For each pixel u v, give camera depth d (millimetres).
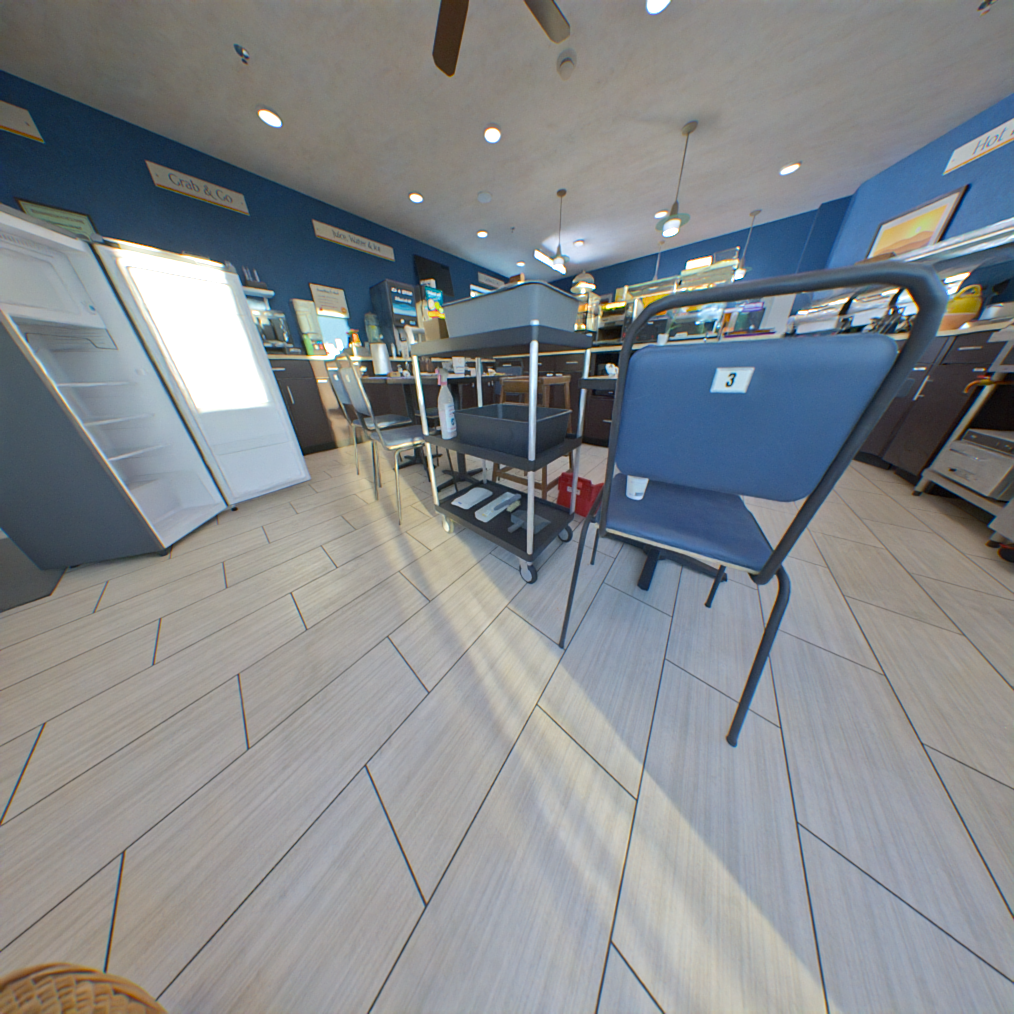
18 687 793
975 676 761
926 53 1708
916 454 1846
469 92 1877
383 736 666
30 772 620
